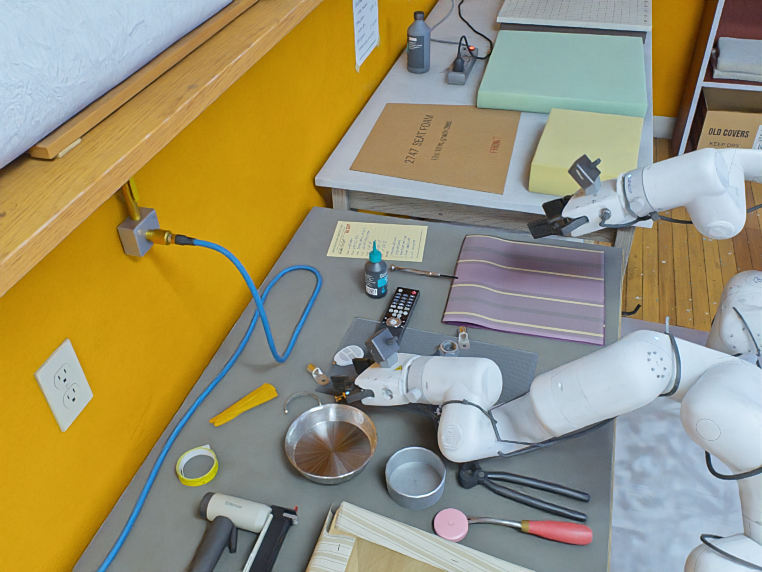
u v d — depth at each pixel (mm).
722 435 766
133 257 1072
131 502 1104
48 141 578
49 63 545
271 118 1472
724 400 768
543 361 1310
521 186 1678
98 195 562
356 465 1129
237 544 1041
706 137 3212
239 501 1052
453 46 2391
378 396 1130
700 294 2657
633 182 1080
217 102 1245
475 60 2267
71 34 566
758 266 2775
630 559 1201
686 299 2637
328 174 1753
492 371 1032
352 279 1520
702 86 3334
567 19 2341
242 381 1297
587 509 1066
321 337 1382
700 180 1013
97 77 605
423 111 2006
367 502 1089
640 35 2312
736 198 1051
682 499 1288
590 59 2132
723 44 3148
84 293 973
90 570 1017
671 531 1239
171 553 1034
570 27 2360
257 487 1117
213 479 1132
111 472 1104
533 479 1094
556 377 922
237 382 1296
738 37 3224
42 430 933
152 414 1196
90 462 1047
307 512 1079
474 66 2251
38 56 535
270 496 1103
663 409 1453
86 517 1059
